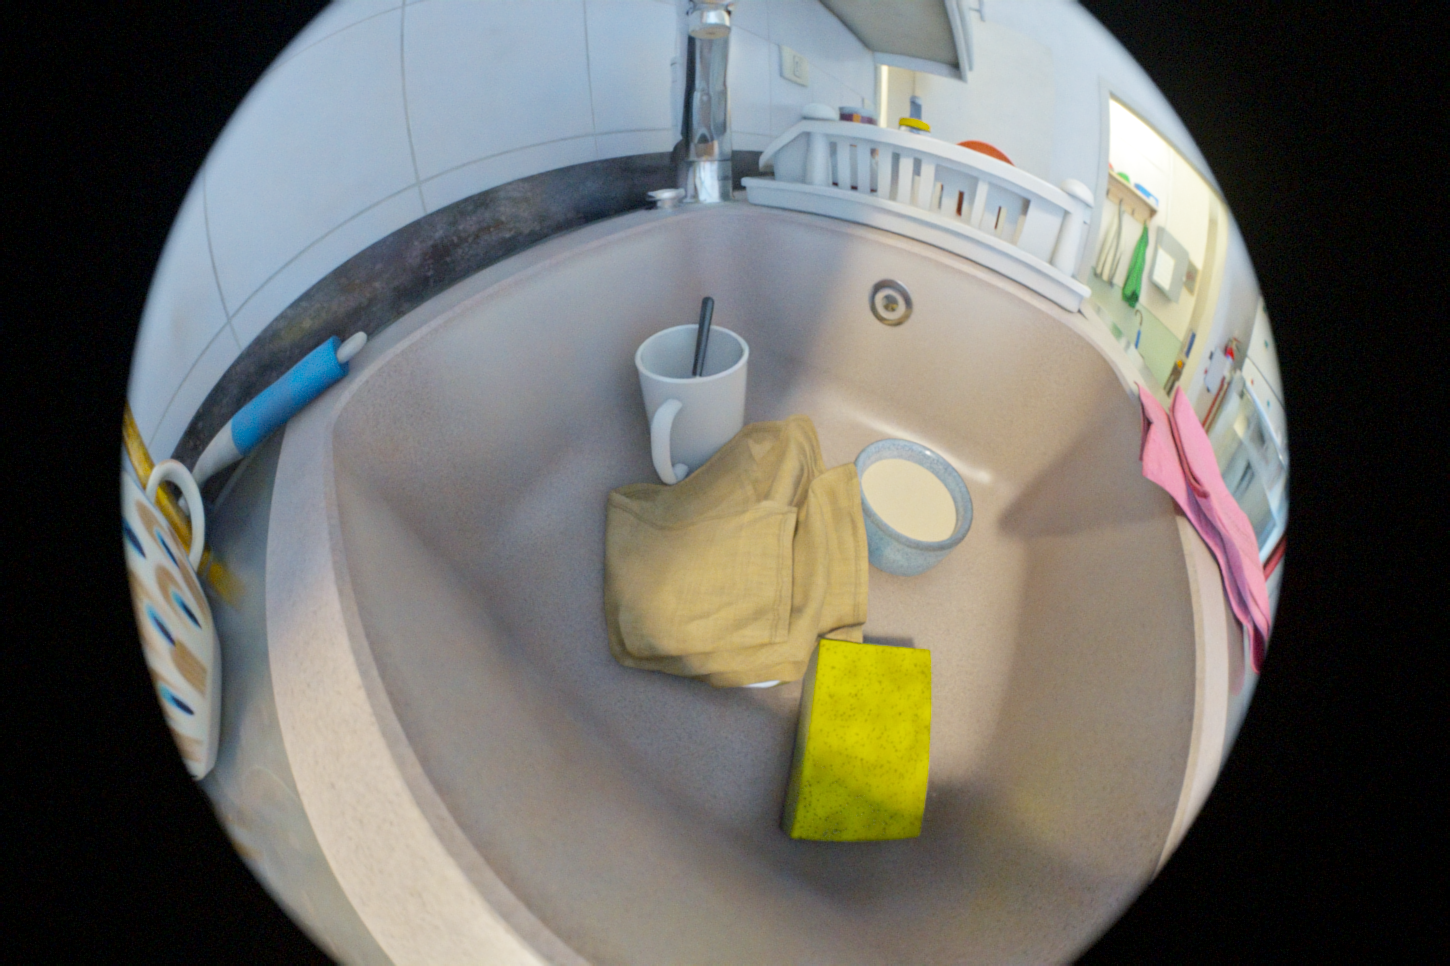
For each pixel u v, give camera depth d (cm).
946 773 13.4
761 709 18.4
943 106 91.9
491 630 16.5
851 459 30.5
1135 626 6.1
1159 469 5.9
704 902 5.5
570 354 25.1
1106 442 12.5
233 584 5.0
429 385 17.2
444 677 7.4
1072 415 17.3
